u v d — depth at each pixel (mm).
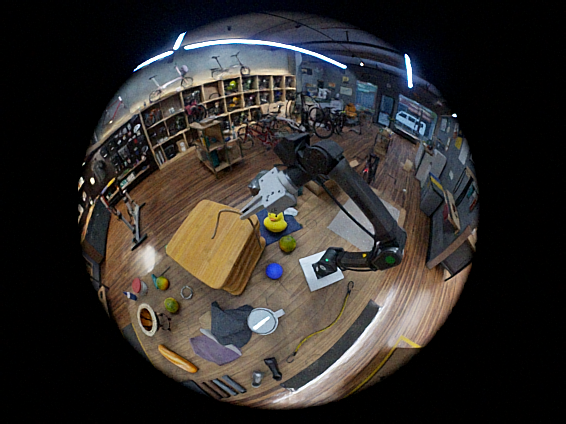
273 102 4575
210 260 411
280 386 523
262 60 3193
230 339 389
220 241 457
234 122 4222
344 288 540
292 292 553
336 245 690
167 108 2487
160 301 464
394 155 3318
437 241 1118
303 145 309
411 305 879
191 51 1482
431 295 820
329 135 3609
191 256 417
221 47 1954
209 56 2036
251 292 557
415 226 1631
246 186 2360
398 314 874
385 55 1449
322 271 544
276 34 1643
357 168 2664
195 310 475
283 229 716
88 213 1054
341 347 804
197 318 448
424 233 1511
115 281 1007
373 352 645
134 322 297
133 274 1226
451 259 747
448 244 781
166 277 567
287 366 311
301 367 303
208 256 420
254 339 408
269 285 579
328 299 516
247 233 476
